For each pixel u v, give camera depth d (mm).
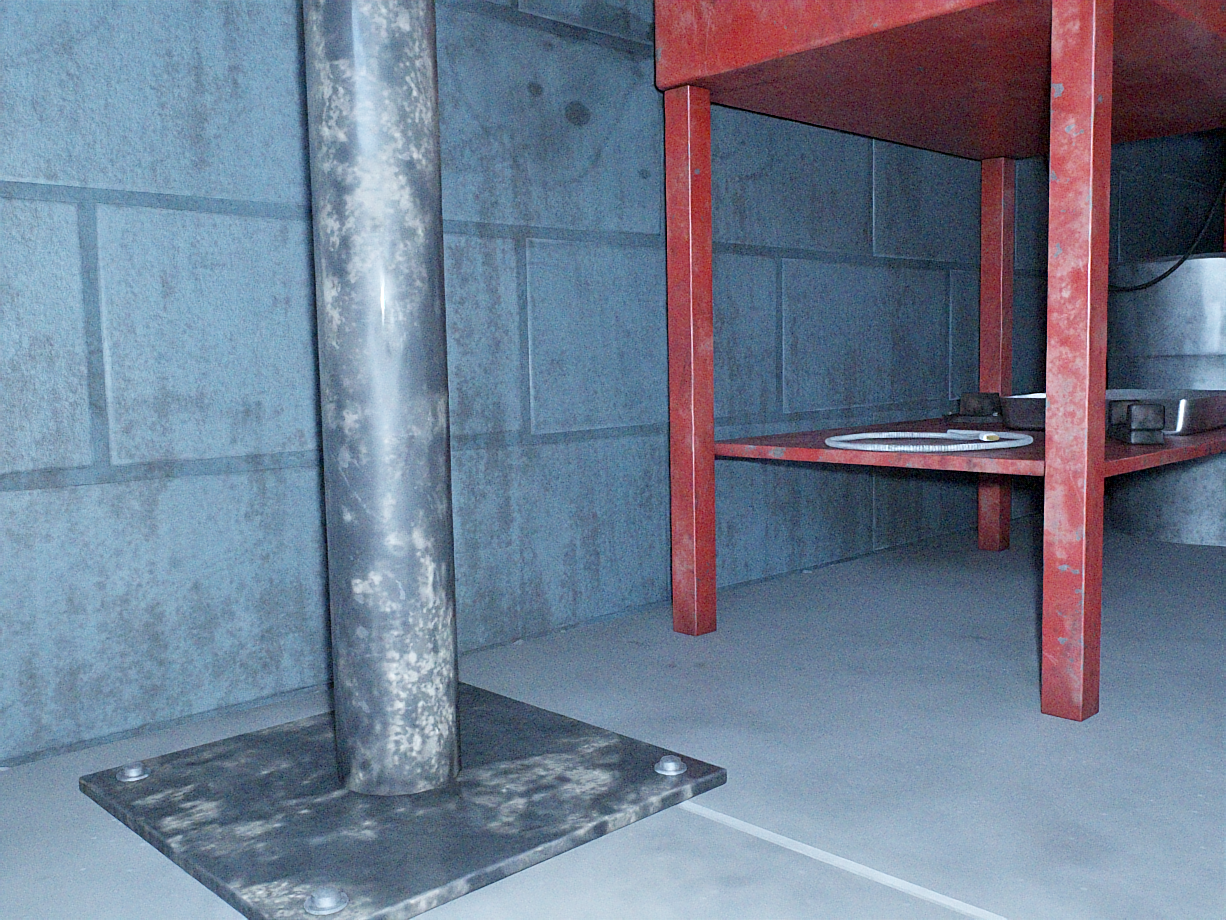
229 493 987
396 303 743
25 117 858
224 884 646
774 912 623
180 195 944
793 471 1558
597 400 1289
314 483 1044
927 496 1810
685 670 1106
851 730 920
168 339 942
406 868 660
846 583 1507
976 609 1340
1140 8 953
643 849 706
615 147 1289
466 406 1162
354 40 724
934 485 1824
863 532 1688
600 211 1277
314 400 1040
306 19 745
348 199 735
